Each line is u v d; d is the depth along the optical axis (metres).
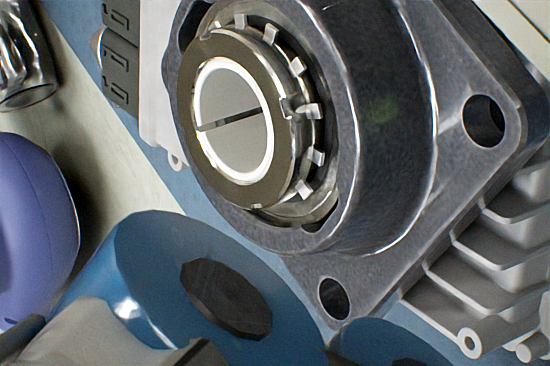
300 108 0.302
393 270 0.329
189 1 0.330
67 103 0.593
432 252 0.318
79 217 0.618
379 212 0.309
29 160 0.562
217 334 0.094
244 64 0.305
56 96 0.602
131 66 0.436
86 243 0.619
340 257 0.346
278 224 0.335
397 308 0.411
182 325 0.092
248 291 0.102
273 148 0.307
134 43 0.430
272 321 0.102
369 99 0.291
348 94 0.290
